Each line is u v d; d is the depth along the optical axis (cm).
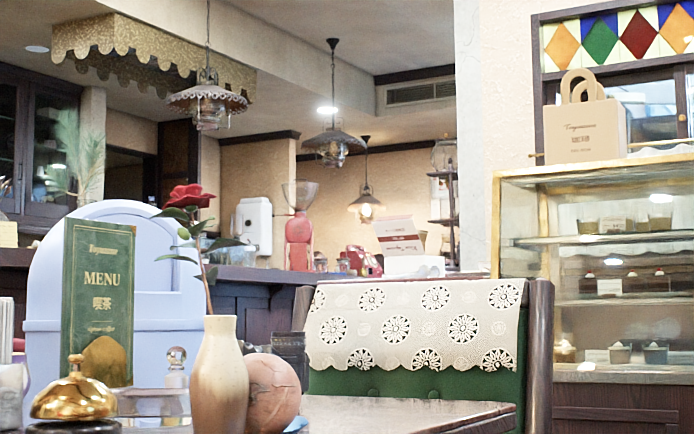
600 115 260.3
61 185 448.3
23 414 105.1
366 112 702.6
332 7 561.7
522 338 148.1
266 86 620.1
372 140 806.1
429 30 558.9
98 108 616.9
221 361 74.8
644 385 223.2
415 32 611.3
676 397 219.4
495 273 248.2
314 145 630.4
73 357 82.3
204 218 769.7
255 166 775.8
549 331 146.7
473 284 155.1
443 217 795.3
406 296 159.3
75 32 481.5
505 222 397.4
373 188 832.6
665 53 378.0
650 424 221.6
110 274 128.1
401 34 615.3
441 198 795.7
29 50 533.6
